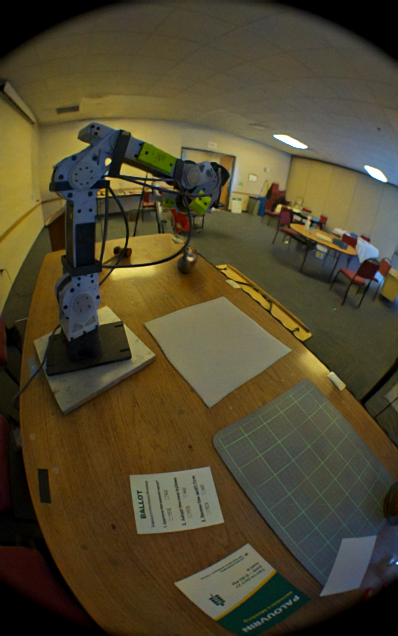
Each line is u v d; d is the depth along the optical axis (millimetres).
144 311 623
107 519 209
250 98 2260
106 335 492
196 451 333
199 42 739
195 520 232
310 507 237
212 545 196
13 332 1332
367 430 357
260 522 228
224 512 246
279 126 3547
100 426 343
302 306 2730
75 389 376
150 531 207
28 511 481
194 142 5242
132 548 176
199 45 802
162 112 3628
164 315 618
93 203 282
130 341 501
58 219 1498
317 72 829
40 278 719
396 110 645
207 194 342
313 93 1384
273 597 91
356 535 159
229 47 795
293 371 500
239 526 224
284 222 4529
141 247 1013
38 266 2925
